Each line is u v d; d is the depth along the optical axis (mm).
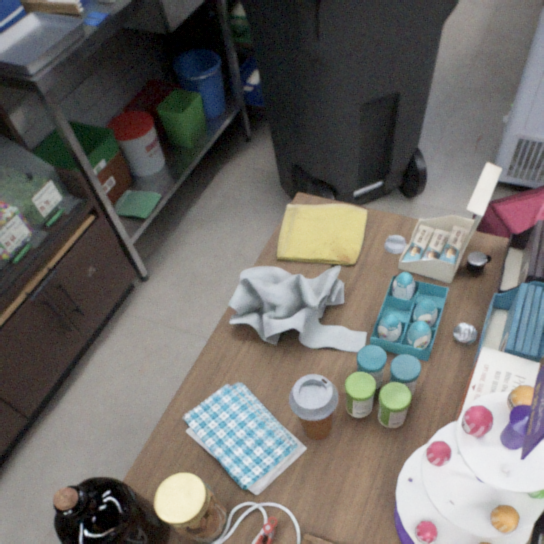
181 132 2223
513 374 703
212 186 2499
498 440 428
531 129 2077
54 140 1998
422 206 2356
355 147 1943
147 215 2056
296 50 1563
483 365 713
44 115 1982
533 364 710
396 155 2093
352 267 942
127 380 1921
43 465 1752
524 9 3299
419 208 2350
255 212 2385
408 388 756
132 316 2085
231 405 782
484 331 823
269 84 1919
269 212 2381
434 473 515
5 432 1662
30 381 1698
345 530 689
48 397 1875
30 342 1647
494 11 3303
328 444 757
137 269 2115
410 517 589
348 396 727
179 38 2406
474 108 2746
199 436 756
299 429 772
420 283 876
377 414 780
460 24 3233
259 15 1691
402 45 1682
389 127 2005
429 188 2420
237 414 773
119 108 2342
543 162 2172
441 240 939
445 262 872
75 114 2119
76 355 1951
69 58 1463
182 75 2219
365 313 884
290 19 1496
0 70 1420
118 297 2005
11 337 1569
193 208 2419
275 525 681
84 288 1808
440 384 803
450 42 3122
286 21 1526
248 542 687
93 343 2021
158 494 599
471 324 862
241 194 2458
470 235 815
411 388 761
